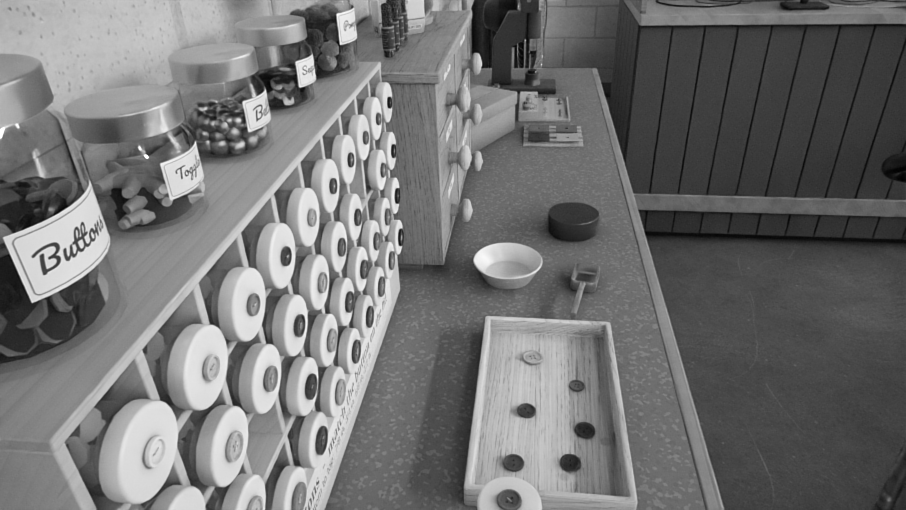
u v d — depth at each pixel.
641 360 0.679
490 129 1.235
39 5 0.358
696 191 2.565
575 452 0.569
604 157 1.170
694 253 2.576
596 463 0.557
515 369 0.668
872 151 2.392
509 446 0.578
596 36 4.236
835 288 2.328
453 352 0.702
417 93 0.724
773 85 2.318
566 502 0.510
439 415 0.620
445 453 0.578
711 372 1.962
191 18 0.517
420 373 0.674
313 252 0.481
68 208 0.239
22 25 0.346
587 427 0.592
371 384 0.661
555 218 0.904
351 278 0.561
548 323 0.710
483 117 1.196
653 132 2.465
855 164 2.425
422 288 0.814
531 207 1.003
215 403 0.349
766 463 1.653
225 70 0.402
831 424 1.761
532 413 0.610
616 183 1.070
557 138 1.239
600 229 0.933
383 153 0.645
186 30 0.511
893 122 2.328
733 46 2.269
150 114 0.315
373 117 0.599
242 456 0.343
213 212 0.368
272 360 0.379
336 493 0.544
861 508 1.526
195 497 0.294
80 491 0.234
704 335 2.119
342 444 0.574
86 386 0.241
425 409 0.627
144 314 0.281
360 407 0.633
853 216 2.532
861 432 1.732
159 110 0.319
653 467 0.556
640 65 2.344
